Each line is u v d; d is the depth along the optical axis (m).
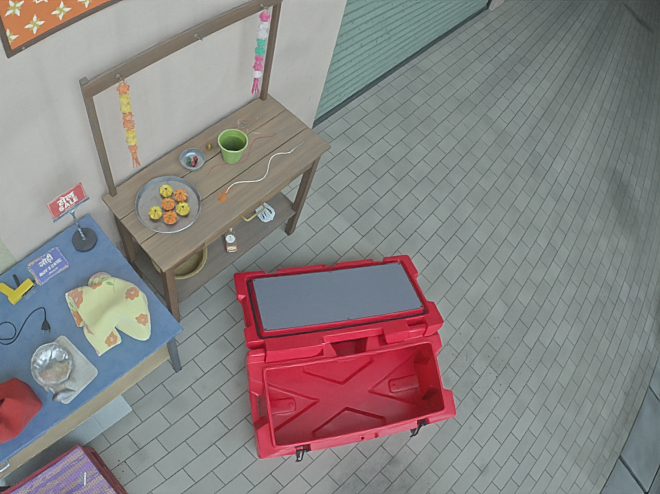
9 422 1.265
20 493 1.637
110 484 1.772
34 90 1.250
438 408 2.068
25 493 1.640
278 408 2.144
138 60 1.379
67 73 1.295
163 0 1.340
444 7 3.283
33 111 1.304
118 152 1.752
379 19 2.630
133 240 2.342
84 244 1.760
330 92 2.906
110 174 1.709
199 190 1.858
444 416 1.904
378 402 2.157
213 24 1.489
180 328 1.630
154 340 1.603
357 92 3.221
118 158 1.779
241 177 1.897
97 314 1.534
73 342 1.581
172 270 1.804
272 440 1.843
